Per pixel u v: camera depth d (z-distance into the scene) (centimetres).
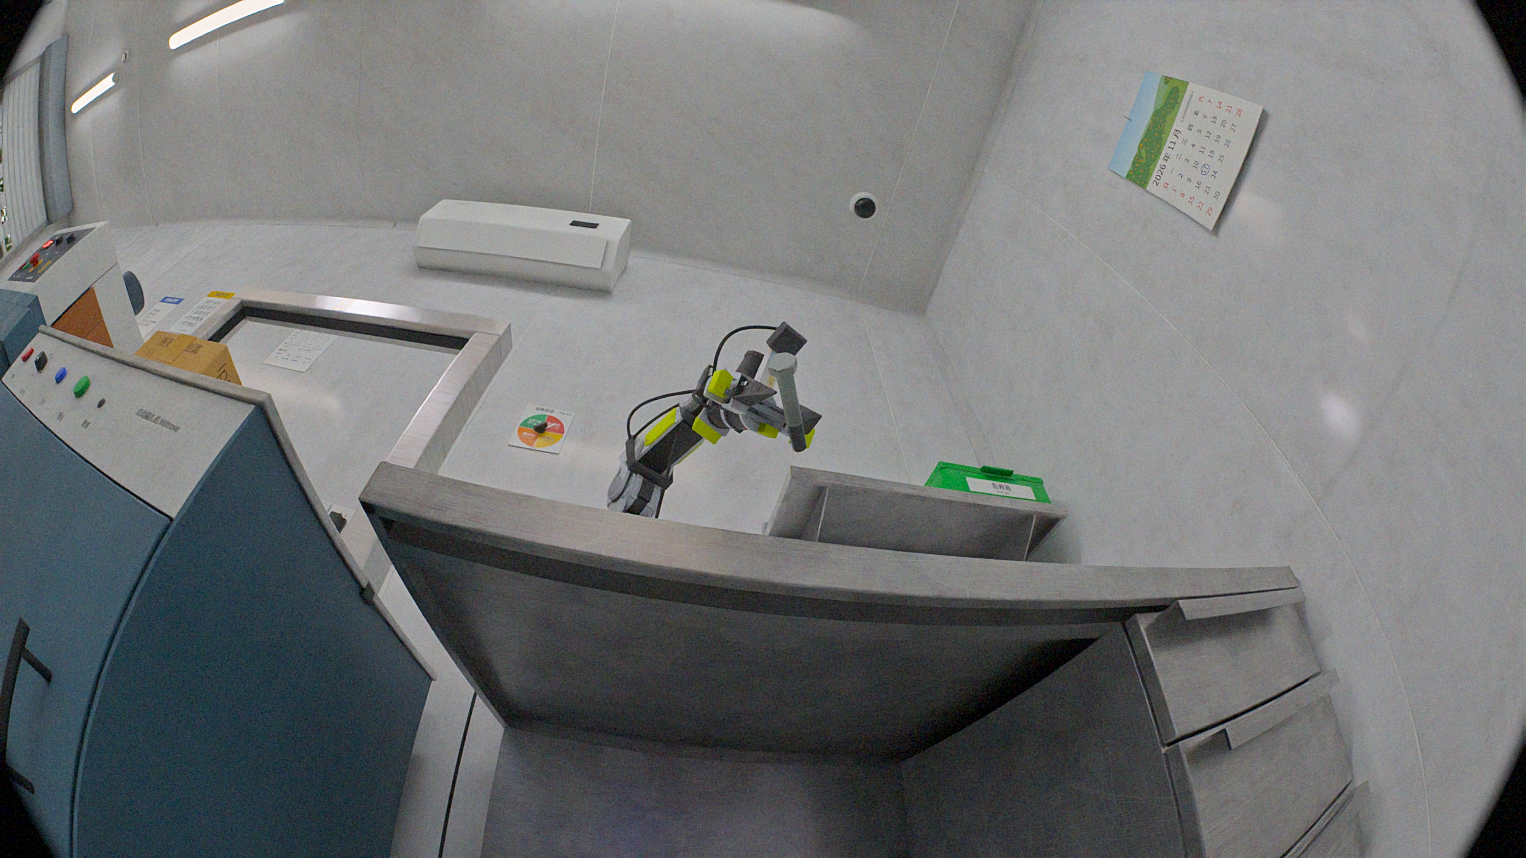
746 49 149.2
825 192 185.0
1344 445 41.4
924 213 188.7
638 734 69.9
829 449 138.1
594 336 152.8
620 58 149.6
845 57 150.2
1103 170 105.0
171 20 71.3
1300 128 44.2
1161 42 76.0
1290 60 41.0
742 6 138.5
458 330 78.4
